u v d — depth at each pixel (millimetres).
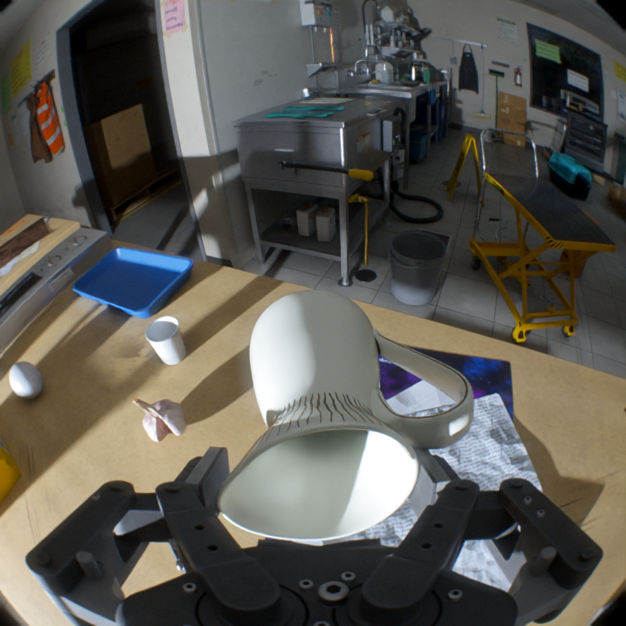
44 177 2674
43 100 1750
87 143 2586
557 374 411
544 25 2667
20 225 1010
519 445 342
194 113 1508
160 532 88
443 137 4426
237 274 647
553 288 1665
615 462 278
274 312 193
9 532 250
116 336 547
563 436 337
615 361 1332
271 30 1641
